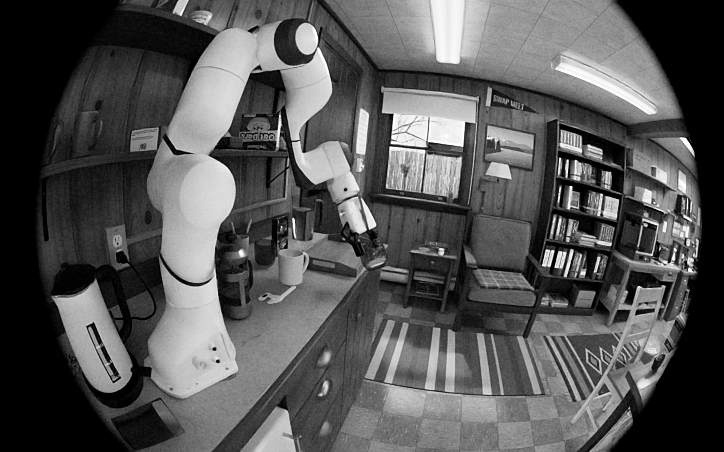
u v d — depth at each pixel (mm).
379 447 1045
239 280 594
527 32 1240
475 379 1579
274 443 403
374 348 1925
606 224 2196
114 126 442
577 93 1921
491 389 1460
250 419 331
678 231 1855
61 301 161
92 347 201
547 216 2327
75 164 237
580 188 2374
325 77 587
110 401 190
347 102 2106
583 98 1972
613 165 1994
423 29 1618
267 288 804
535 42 1332
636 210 2179
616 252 2188
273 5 926
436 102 2629
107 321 262
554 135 2196
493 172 2207
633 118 1705
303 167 743
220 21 685
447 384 1547
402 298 2781
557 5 784
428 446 1046
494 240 2473
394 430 1170
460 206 2735
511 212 2677
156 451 172
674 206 1864
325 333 641
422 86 2664
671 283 1720
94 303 234
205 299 409
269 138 941
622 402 465
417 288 2631
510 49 1591
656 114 1199
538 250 2460
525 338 2035
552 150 2263
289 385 462
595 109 2102
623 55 822
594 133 1983
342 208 843
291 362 502
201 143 407
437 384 1550
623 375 759
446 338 2092
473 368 1700
